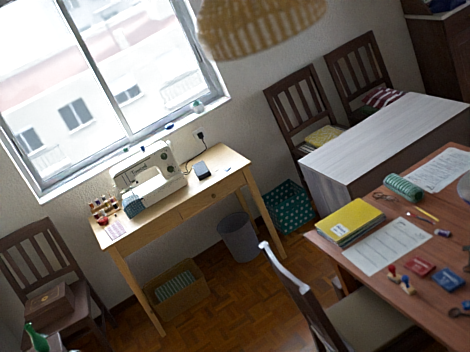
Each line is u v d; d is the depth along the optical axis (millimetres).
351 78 4225
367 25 4159
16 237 3509
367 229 2393
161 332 3570
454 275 1970
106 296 3934
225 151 3742
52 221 3655
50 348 2464
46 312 3315
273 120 4070
